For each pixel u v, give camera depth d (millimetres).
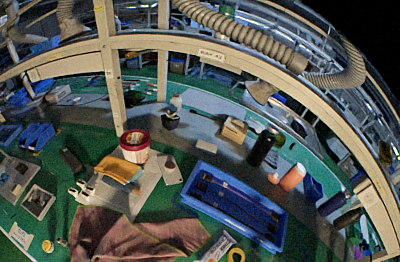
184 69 2232
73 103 839
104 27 173
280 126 816
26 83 776
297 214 607
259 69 185
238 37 161
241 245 572
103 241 527
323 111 159
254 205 604
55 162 680
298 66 132
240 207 591
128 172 623
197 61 2812
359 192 218
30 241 581
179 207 608
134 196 619
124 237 573
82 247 536
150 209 607
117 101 498
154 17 1921
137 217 599
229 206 601
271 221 587
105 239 530
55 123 777
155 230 577
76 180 646
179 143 693
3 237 1435
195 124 736
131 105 764
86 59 309
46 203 609
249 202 607
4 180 639
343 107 839
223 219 576
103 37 214
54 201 623
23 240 583
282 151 714
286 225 538
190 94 833
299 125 788
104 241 528
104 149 687
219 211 550
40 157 698
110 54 285
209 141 701
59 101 873
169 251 553
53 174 660
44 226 597
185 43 201
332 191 662
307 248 564
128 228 579
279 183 649
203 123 741
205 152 677
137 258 561
